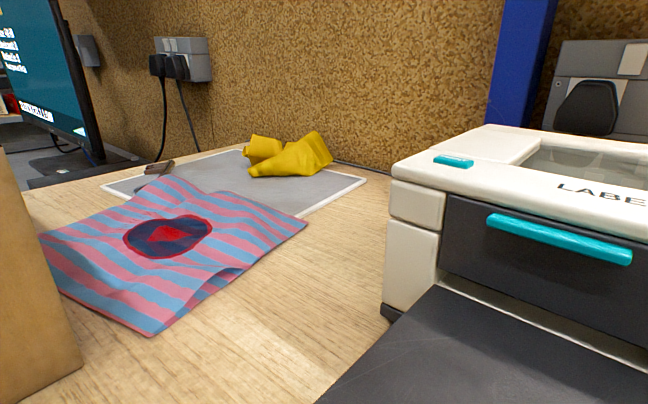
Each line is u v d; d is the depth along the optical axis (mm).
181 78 763
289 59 639
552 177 205
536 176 206
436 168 217
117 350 245
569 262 177
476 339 187
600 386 163
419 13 472
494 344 184
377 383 162
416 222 227
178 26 819
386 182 546
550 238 170
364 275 329
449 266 221
